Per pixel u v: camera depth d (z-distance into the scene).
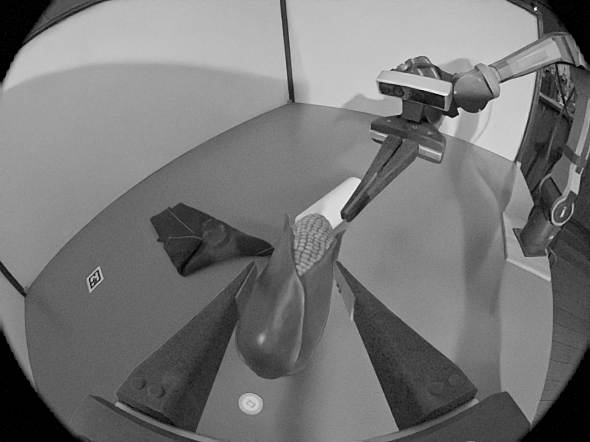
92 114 0.358
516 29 0.238
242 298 0.103
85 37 0.218
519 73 0.136
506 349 0.154
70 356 0.152
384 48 0.626
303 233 0.164
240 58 0.694
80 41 0.211
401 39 0.563
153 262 0.335
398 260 0.311
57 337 0.167
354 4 0.557
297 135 0.687
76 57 0.230
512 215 0.343
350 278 0.117
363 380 0.187
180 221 0.410
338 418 0.154
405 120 0.239
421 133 0.216
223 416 0.156
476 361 0.163
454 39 0.440
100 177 0.445
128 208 0.470
